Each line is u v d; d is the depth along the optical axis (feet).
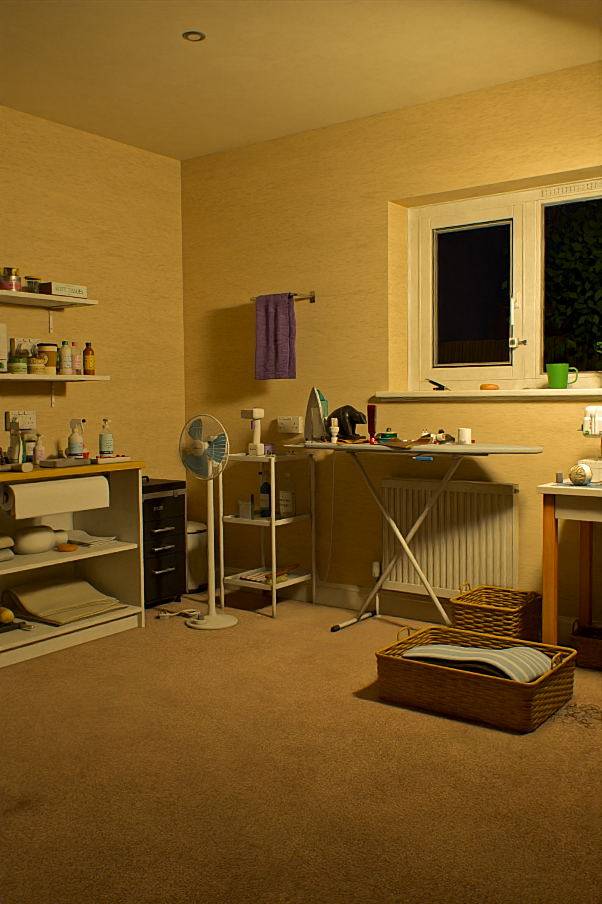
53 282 13.095
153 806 7.456
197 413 16.278
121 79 12.032
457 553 12.820
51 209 13.843
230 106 13.191
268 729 9.160
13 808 7.445
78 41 10.740
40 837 6.947
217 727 9.230
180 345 16.328
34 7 9.798
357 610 14.223
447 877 6.311
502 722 9.119
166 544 14.511
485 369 13.513
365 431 14.046
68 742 8.866
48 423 13.904
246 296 15.407
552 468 12.199
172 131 14.396
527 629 11.517
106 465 12.506
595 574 11.911
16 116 13.269
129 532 13.357
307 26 10.373
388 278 13.646
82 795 7.676
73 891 6.179
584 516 10.261
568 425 12.029
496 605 12.390
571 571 12.112
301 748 8.656
